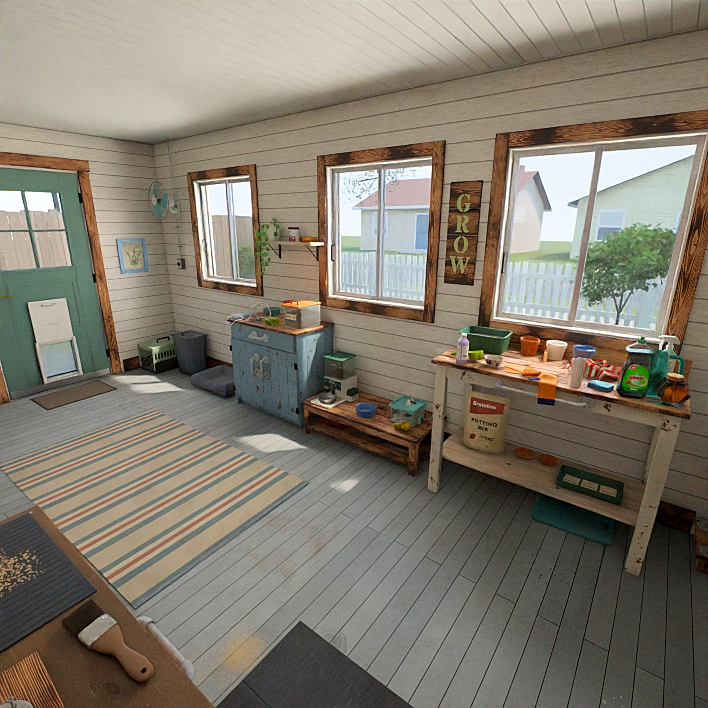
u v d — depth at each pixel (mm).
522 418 2598
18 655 677
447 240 2605
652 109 1873
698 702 1391
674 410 1656
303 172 3201
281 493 2497
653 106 1868
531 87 2144
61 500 2413
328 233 3196
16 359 3743
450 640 1614
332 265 3305
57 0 1539
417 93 2516
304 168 3186
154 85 2510
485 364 2199
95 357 4288
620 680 1465
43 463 2785
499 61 2122
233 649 1574
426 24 1735
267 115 3214
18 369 3769
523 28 1759
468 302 2636
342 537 2152
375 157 2772
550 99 2106
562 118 2094
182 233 4393
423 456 2789
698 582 1873
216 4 1581
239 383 3634
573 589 1842
